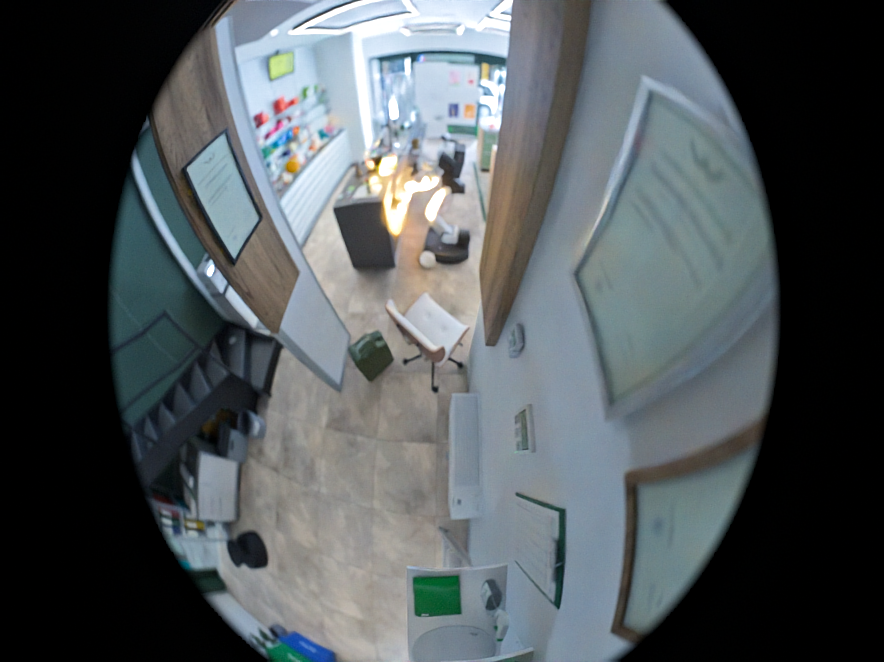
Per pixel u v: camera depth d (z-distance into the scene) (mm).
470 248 2953
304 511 1293
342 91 3117
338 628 619
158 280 586
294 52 1687
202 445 927
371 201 1960
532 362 554
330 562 1068
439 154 1801
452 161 1721
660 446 120
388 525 1359
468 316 2413
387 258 2552
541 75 276
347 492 1473
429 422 1853
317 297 1557
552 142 329
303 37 1371
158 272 577
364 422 1823
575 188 322
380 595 964
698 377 86
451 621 347
